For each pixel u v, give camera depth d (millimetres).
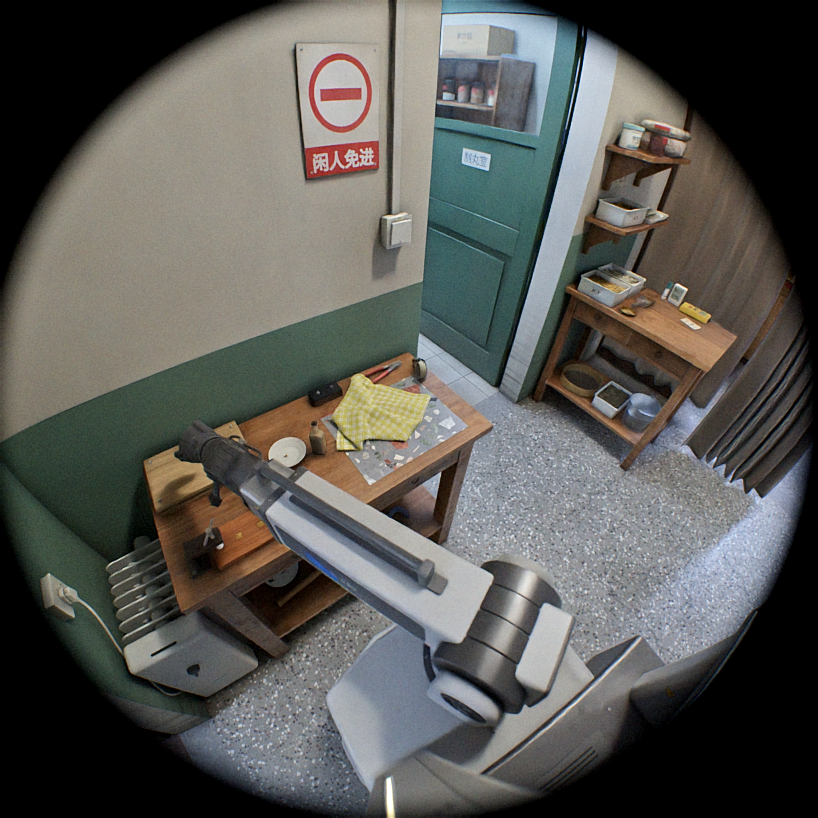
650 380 2505
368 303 1136
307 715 1204
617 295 1664
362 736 425
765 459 1777
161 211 665
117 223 627
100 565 1016
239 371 1001
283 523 495
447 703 396
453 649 366
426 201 1038
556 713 440
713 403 2459
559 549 1693
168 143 600
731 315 1853
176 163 630
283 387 1131
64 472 832
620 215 1463
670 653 1338
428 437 1076
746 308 1810
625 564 1635
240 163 701
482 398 2418
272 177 756
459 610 394
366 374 1253
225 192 718
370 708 450
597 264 1929
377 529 479
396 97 786
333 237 935
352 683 471
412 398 1184
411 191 988
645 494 1913
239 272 841
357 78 718
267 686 1263
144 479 1006
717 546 1680
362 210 937
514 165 1690
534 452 2108
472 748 417
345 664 1337
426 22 712
